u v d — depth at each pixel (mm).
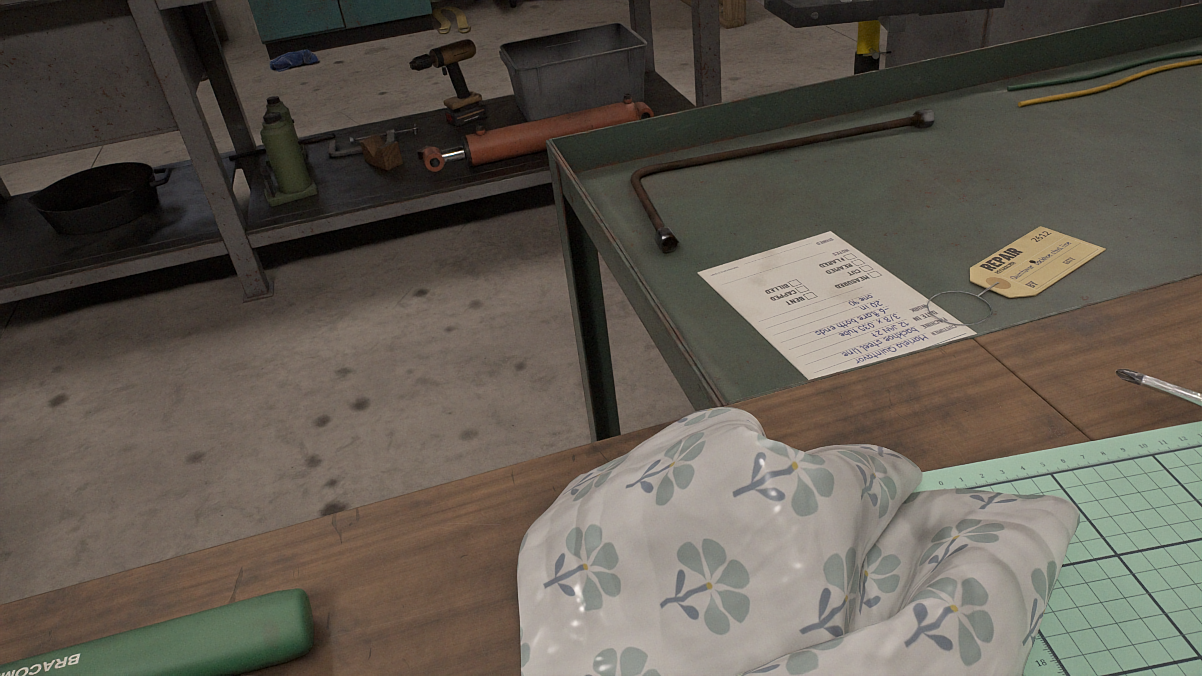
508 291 2338
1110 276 706
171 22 2379
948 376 471
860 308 704
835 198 867
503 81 3792
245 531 1701
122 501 1811
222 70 2682
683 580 331
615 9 4569
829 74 3435
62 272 2269
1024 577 306
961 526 343
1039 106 999
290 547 419
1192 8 1100
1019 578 304
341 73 4151
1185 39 1123
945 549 330
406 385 2039
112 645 350
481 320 2234
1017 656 293
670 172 958
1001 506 353
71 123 2137
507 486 438
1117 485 392
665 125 984
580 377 1992
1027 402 448
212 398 2079
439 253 2556
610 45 2937
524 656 353
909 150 939
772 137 1006
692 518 325
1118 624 335
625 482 361
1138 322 492
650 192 922
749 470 313
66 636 389
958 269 738
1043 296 693
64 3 1999
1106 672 320
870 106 1046
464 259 2510
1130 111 962
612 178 961
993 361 478
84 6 2013
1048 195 826
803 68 3523
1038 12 2468
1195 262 709
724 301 736
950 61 1043
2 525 1789
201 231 2380
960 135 957
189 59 2489
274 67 4307
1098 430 426
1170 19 1100
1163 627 332
